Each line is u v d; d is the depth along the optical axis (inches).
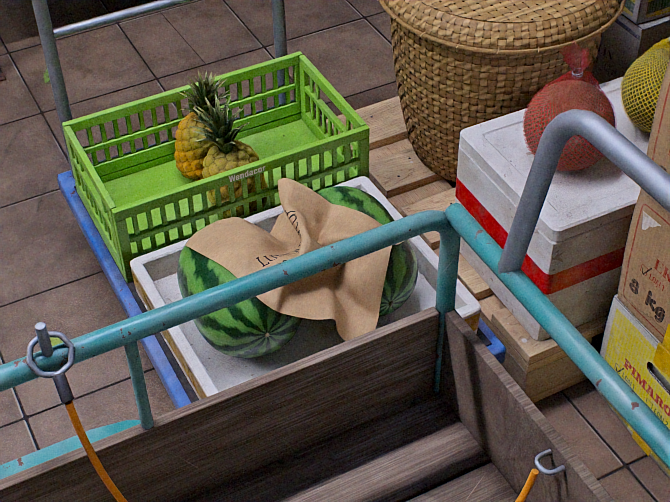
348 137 80.11
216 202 78.20
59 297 88.77
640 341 73.13
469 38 76.40
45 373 41.52
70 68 112.30
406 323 51.42
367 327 71.10
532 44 76.12
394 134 94.28
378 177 90.16
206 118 78.53
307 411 51.77
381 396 53.90
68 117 83.54
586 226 70.73
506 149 75.73
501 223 75.81
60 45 115.41
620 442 77.59
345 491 51.77
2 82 110.70
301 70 87.94
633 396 40.03
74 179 87.45
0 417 80.06
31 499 46.37
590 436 78.01
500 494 51.51
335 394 51.98
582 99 70.15
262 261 68.88
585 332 77.56
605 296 77.15
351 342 50.62
